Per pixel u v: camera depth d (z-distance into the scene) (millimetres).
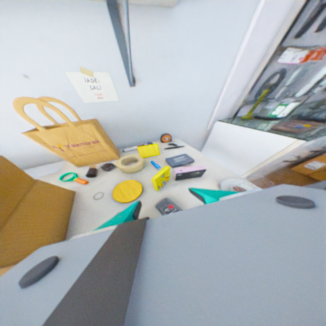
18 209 164
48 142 296
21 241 148
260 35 330
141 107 406
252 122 505
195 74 374
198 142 762
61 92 293
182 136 641
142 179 332
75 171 401
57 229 203
